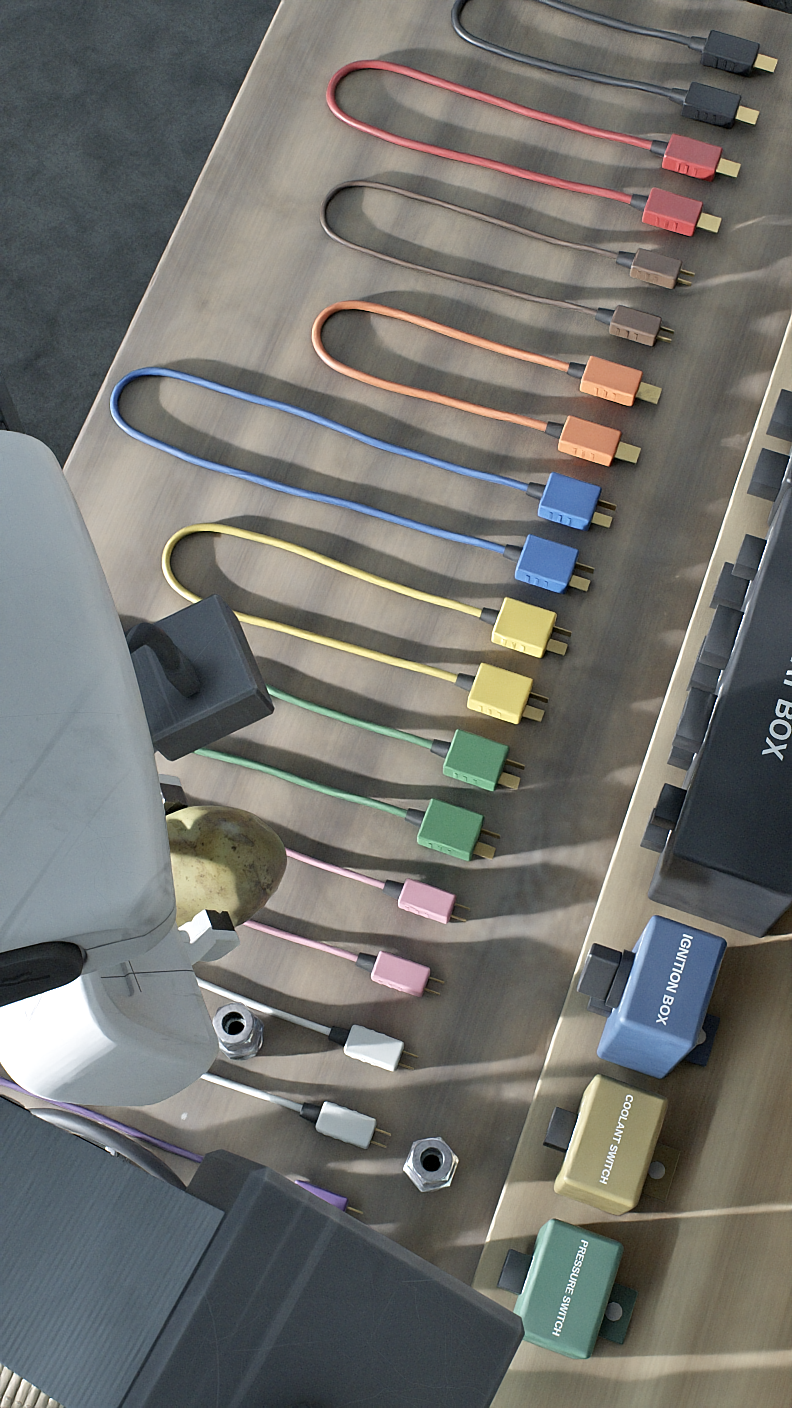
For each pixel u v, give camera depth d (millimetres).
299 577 960
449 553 964
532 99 1059
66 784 203
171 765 926
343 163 1045
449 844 898
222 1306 217
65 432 1974
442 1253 846
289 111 1057
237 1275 218
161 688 633
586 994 818
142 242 2053
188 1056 681
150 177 2081
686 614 952
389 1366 223
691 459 982
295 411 988
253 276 1021
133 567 962
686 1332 823
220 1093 871
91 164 2087
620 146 1048
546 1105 857
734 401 993
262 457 983
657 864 886
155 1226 221
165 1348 214
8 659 206
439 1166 845
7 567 211
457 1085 872
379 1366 223
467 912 900
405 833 913
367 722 928
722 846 808
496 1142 863
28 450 220
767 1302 827
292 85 1063
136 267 2042
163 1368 213
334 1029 872
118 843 202
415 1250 847
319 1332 221
